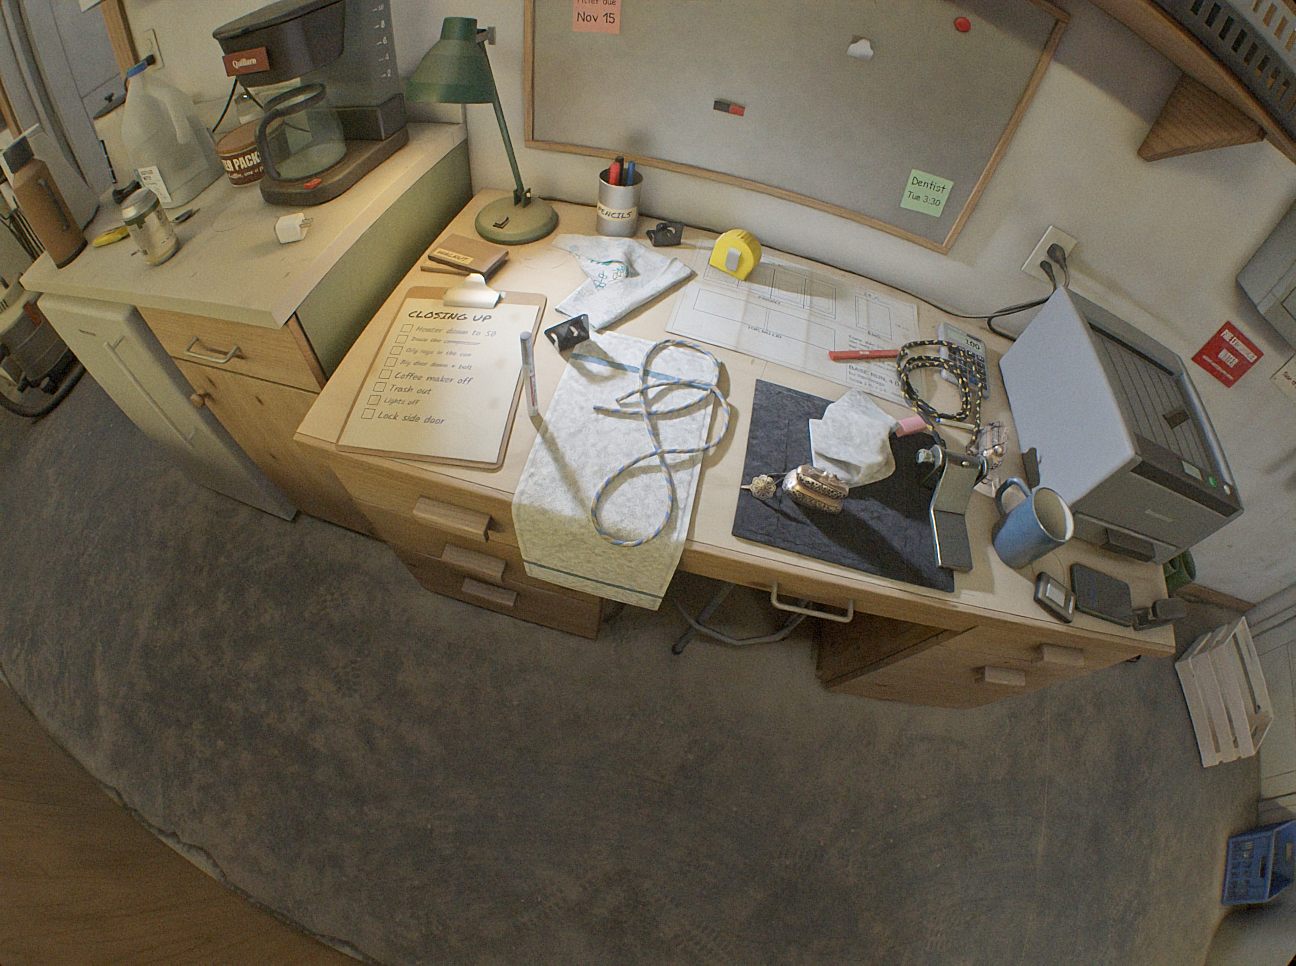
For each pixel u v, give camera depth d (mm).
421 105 765
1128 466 497
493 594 975
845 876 998
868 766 1148
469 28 475
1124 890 901
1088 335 595
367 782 1004
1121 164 538
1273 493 907
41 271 550
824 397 734
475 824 998
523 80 727
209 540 1231
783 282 861
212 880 759
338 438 608
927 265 859
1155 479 500
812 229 872
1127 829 1018
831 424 668
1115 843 997
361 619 1202
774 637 1097
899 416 735
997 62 501
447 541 835
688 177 843
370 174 687
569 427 652
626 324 761
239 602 1162
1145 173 525
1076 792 1101
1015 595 603
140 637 1042
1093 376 572
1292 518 935
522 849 983
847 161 731
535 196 927
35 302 1136
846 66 595
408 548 940
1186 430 584
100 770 812
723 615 1326
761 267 876
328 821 935
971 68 527
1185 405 622
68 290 547
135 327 617
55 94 718
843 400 708
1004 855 1013
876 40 545
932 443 712
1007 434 681
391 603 1236
